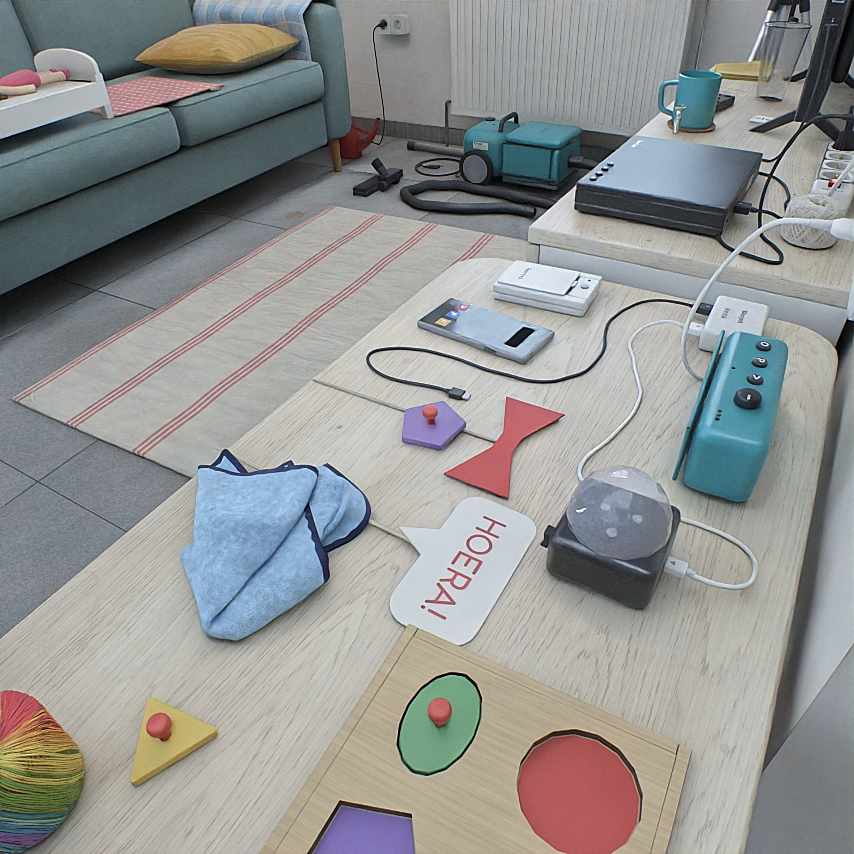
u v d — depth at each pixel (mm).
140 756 393
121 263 2053
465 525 535
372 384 700
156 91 1979
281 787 384
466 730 397
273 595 466
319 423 652
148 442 1343
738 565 499
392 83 2884
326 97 2408
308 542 493
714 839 354
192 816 372
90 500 1231
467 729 397
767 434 511
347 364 732
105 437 1361
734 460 515
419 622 466
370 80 2930
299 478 543
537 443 618
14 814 333
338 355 1581
